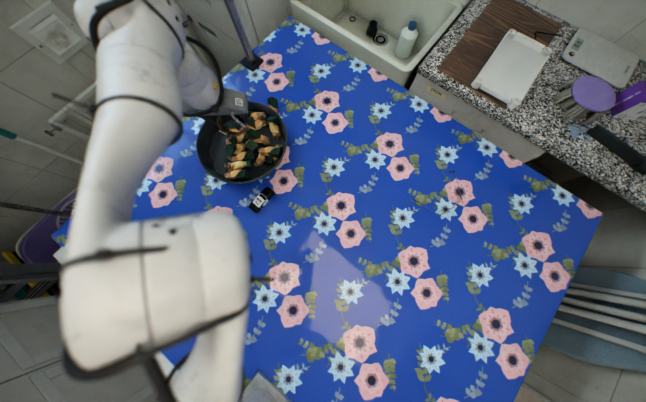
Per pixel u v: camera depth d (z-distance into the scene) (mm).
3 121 1030
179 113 246
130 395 875
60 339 872
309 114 823
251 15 961
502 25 886
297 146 791
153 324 143
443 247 706
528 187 757
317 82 858
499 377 619
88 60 1133
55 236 709
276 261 693
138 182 204
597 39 849
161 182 755
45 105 1107
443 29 945
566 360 816
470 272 688
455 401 605
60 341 867
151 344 149
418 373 621
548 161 1401
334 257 697
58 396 728
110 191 170
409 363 627
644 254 821
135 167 197
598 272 842
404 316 656
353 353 632
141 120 205
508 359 630
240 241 182
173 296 147
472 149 791
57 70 1068
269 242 708
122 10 261
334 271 687
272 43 904
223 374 199
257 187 753
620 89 815
